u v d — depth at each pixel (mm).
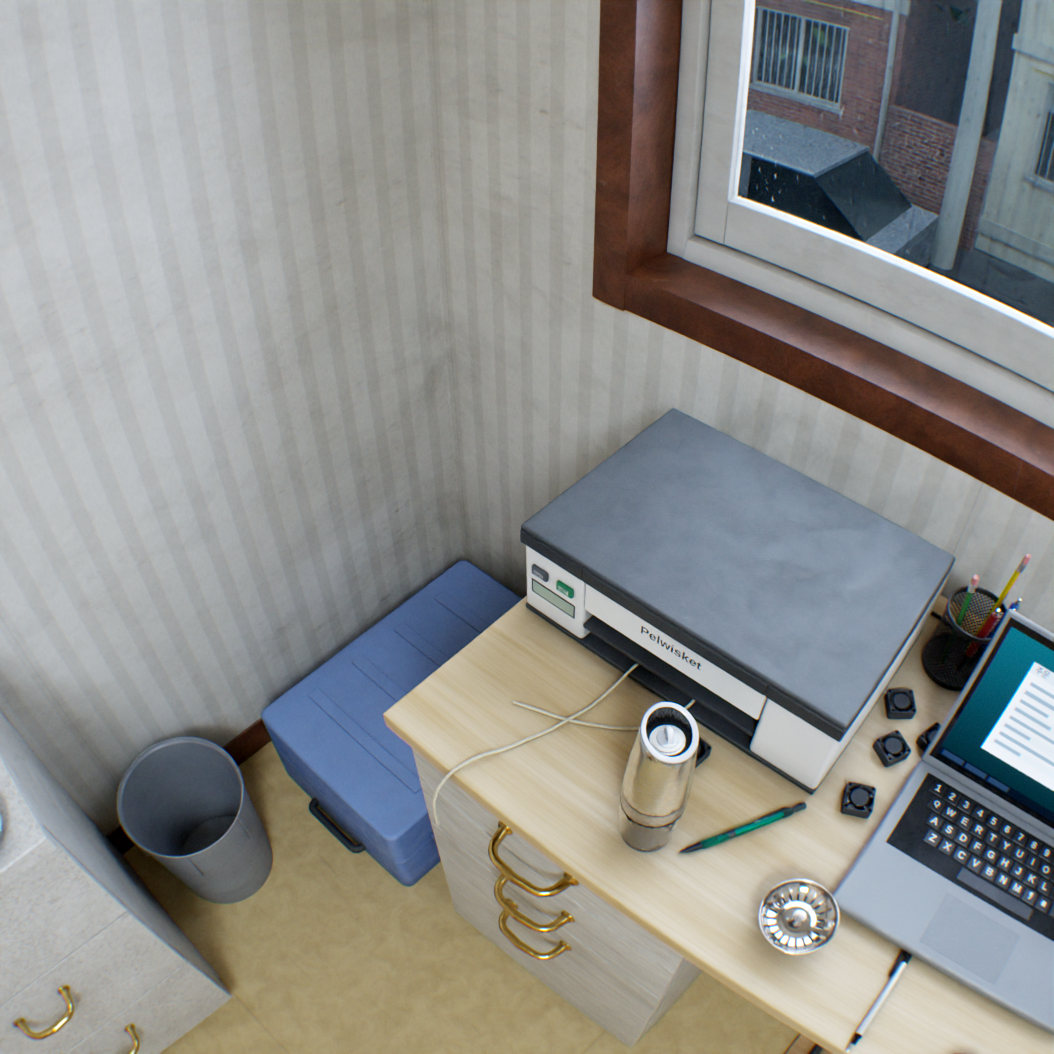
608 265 1171
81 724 1248
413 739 883
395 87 1179
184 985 1066
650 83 996
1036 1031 588
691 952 702
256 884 1400
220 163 1023
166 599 1300
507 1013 1260
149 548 1228
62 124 816
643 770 682
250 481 1339
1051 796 730
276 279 1195
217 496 1297
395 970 1316
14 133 772
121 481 1134
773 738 813
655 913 734
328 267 1261
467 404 1601
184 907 1374
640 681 926
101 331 1002
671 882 758
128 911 898
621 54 958
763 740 826
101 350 1015
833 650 786
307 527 1495
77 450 1051
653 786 687
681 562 875
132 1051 962
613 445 1378
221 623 1426
